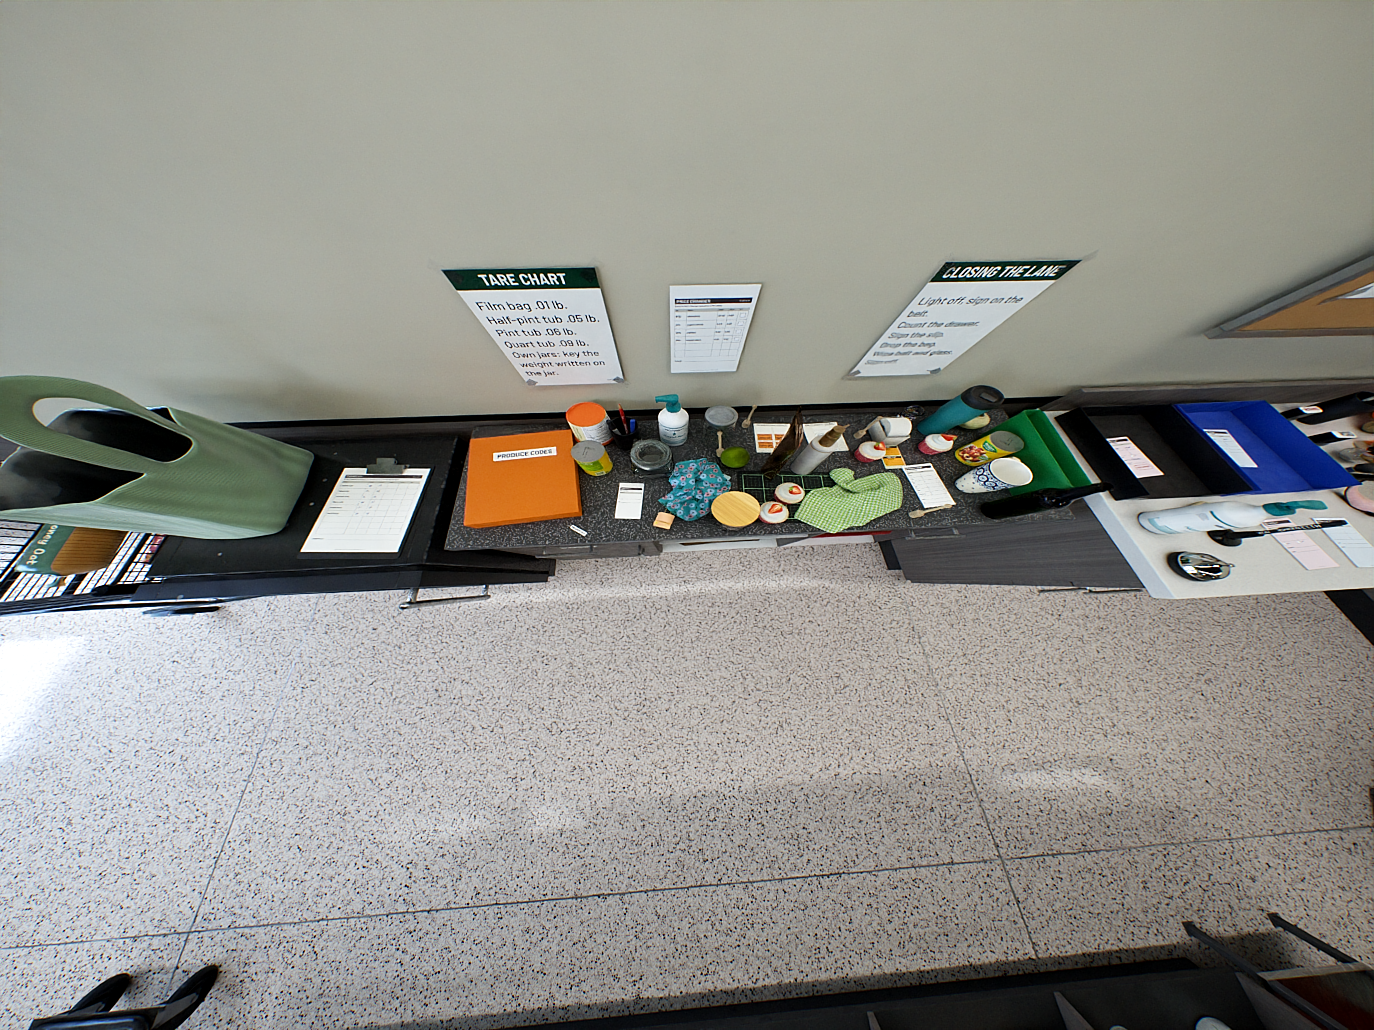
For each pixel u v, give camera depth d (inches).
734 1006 38.44
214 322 19.98
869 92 11.75
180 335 20.82
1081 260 18.62
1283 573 27.61
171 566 27.82
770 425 34.52
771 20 10.11
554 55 10.56
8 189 13.19
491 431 33.64
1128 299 21.93
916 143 13.24
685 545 57.97
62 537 35.52
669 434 30.40
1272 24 10.69
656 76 11.11
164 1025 34.76
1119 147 13.71
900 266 18.64
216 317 19.64
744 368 27.15
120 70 10.41
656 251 17.06
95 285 17.31
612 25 10.05
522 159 13.10
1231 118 12.98
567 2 9.61
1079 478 27.15
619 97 11.55
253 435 27.73
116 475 25.23
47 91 10.75
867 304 21.21
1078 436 32.74
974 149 13.53
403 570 28.58
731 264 17.99
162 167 12.77
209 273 16.99
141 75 10.53
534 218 15.23
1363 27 10.85
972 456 31.53
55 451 17.16
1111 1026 35.67
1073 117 12.70
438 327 21.26
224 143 12.19
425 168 13.22
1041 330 24.47
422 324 20.95
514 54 10.50
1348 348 28.77
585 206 14.85
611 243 16.54
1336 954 38.33
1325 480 30.60
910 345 25.06
